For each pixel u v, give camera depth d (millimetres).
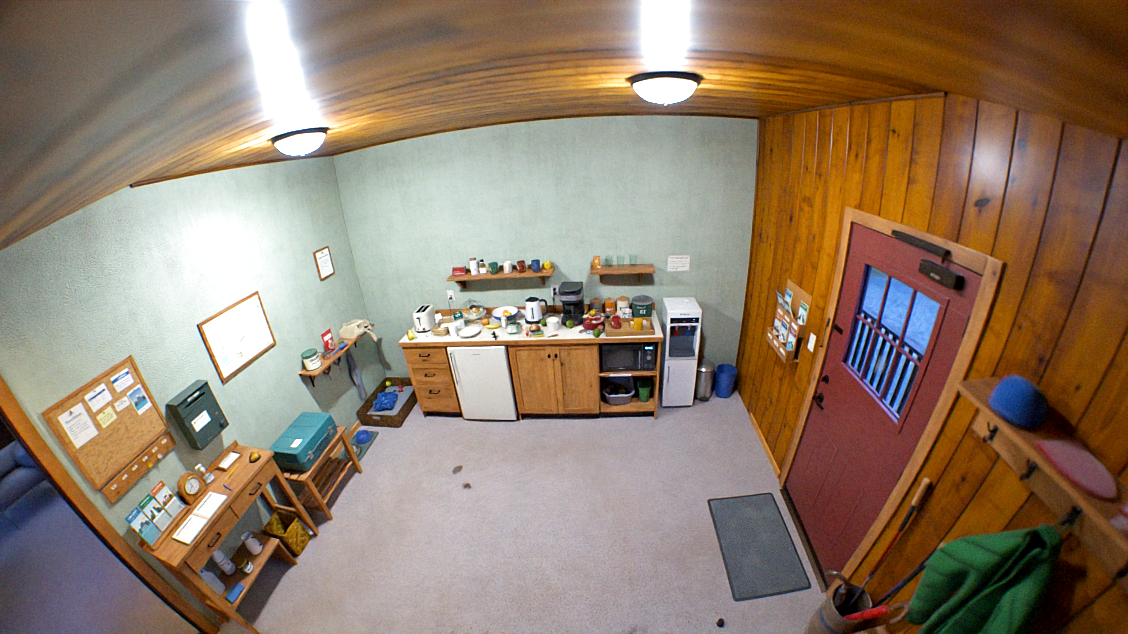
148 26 92
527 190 3247
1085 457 506
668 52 1077
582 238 3420
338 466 2907
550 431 3528
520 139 3045
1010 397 704
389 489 2874
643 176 3138
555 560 2310
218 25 135
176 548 1268
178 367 1648
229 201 2001
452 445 3382
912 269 1331
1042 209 663
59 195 374
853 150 1652
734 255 3395
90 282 1071
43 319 833
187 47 142
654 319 3479
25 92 71
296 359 2777
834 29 366
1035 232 701
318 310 3076
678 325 3318
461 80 1305
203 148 1199
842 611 1565
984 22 157
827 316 2081
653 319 3480
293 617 1766
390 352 4092
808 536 2192
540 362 3367
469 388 3498
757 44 709
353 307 3629
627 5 355
